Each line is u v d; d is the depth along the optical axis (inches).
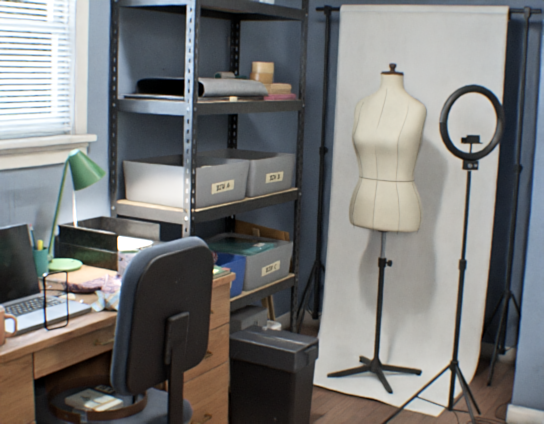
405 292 169.33
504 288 169.19
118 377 84.91
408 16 163.46
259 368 130.74
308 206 190.31
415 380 158.94
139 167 130.18
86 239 118.72
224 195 132.72
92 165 115.58
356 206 153.40
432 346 166.52
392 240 170.07
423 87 163.56
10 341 84.77
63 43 119.66
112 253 116.32
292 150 184.58
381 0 174.92
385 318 171.77
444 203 163.76
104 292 104.55
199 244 92.35
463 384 129.31
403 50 164.83
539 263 133.62
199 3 119.78
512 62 162.49
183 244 89.83
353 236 174.46
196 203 126.43
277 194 146.75
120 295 83.97
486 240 160.03
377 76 168.28
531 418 136.76
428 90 163.10
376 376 160.70
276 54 173.78
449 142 123.76
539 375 135.78
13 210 114.70
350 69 171.14
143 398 96.62
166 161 141.95
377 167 149.69
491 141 126.94
